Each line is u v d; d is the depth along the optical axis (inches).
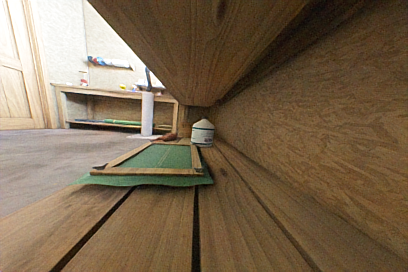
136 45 13.82
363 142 8.13
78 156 26.27
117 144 40.24
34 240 4.88
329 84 10.82
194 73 20.29
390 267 5.06
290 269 4.66
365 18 8.94
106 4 9.00
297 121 13.69
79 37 66.98
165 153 15.57
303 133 12.72
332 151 9.86
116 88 78.17
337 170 9.34
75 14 63.42
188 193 9.01
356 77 8.99
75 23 64.02
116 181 8.32
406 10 7.11
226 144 33.36
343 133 9.30
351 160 8.61
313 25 12.16
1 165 19.37
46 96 56.00
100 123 67.05
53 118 59.82
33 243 4.77
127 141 46.45
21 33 47.30
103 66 74.43
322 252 5.44
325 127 10.65
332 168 9.69
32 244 4.73
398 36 7.27
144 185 9.55
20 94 49.80
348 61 9.63
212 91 30.56
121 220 6.17
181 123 38.70
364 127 8.18
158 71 20.81
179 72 20.43
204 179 9.57
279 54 17.11
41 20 51.00
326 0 11.14
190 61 16.38
